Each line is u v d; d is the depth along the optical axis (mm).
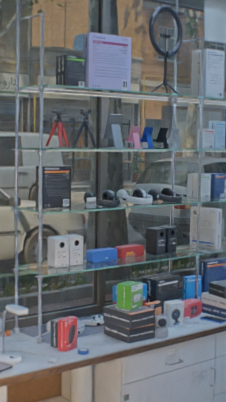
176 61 4107
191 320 3841
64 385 3700
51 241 3511
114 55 3688
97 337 3482
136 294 3474
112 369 3373
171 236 4018
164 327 3498
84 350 3231
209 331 3667
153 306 3595
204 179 4175
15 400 3530
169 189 4043
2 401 2873
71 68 3409
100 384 3453
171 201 3916
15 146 3439
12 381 2874
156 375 3465
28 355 3162
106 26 3814
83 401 3339
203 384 3706
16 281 3502
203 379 3702
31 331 3559
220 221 4200
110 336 3496
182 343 3568
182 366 3584
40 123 3260
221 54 4142
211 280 4332
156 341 3429
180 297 4381
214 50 4105
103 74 3655
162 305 3994
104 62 3652
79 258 3591
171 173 4173
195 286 4065
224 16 4475
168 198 3913
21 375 2902
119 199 3671
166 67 3894
